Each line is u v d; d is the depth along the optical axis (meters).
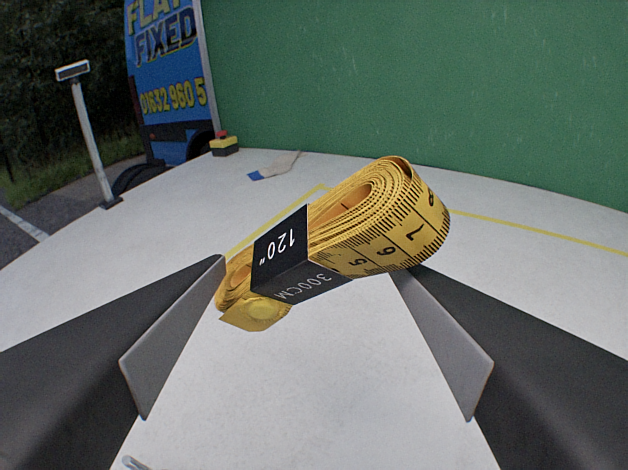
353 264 0.087
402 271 0.096
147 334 0.053
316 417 0.239
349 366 0.282
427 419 0.221
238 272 0.120
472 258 0.397
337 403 0.248
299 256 0.089
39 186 4.416
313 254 0.085
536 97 0.481
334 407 0.245
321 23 0.658
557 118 0.473
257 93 0.883
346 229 0.080
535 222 0.455
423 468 0.184
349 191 0.083
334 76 0.724
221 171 0.832
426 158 0.714
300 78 0.786
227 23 0.793
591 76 0.375
